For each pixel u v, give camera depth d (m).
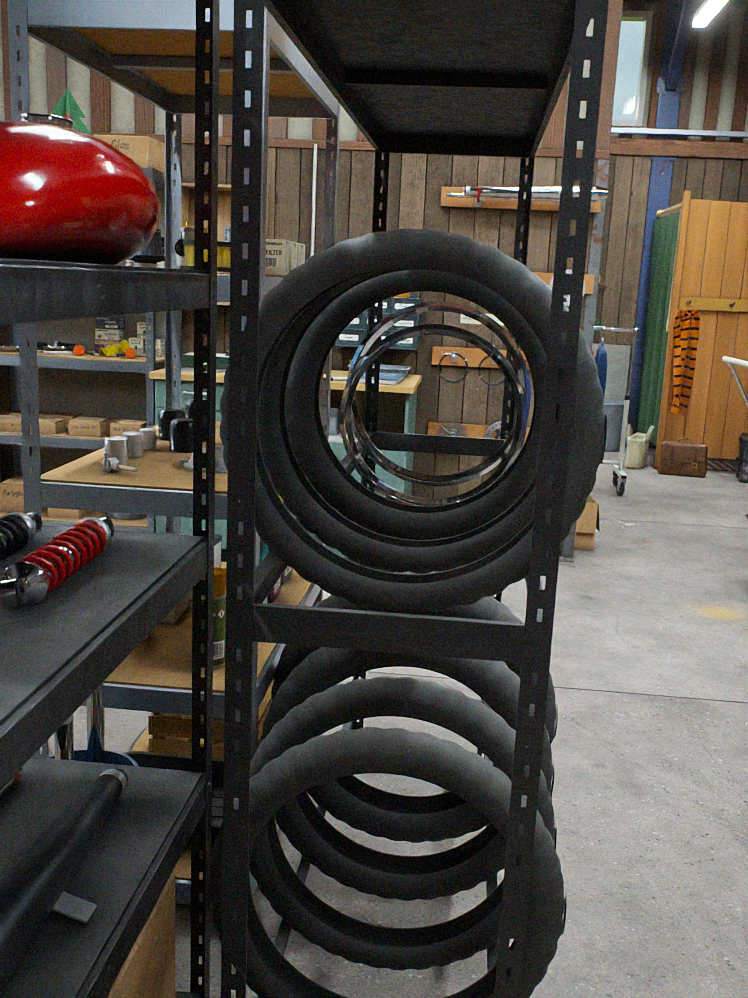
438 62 1.669
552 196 4.549
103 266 1.046
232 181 1.109
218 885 1.534
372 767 1.465
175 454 2.195
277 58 2.067
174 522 2.804
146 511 1.859
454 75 1.748
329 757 1.470
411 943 1.818
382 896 1.968
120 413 5.148
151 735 2.486
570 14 1.334
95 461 2.072
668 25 8.117
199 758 1.619
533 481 1.603
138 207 1.183
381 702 1.655
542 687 1.199
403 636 1.205
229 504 1.189
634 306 8.619
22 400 1.835
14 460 5.232
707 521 6.072
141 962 1.457
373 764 1.462
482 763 1.472
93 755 1.870
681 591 4.608
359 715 1.666
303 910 1.760
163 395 4.488
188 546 1.462
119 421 4.794
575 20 1.039
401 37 1.510
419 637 1.203
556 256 1.091
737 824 2.589
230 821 1.280
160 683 1.953
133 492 1.853
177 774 1.603
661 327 7.932
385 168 2.525
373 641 1.210
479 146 2.479
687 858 2.422
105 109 4.843
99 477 1.915
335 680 1.874
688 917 2.192
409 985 1.938
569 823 2.555
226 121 4.798
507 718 1.854
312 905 1.824
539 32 1.443
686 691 3.445
